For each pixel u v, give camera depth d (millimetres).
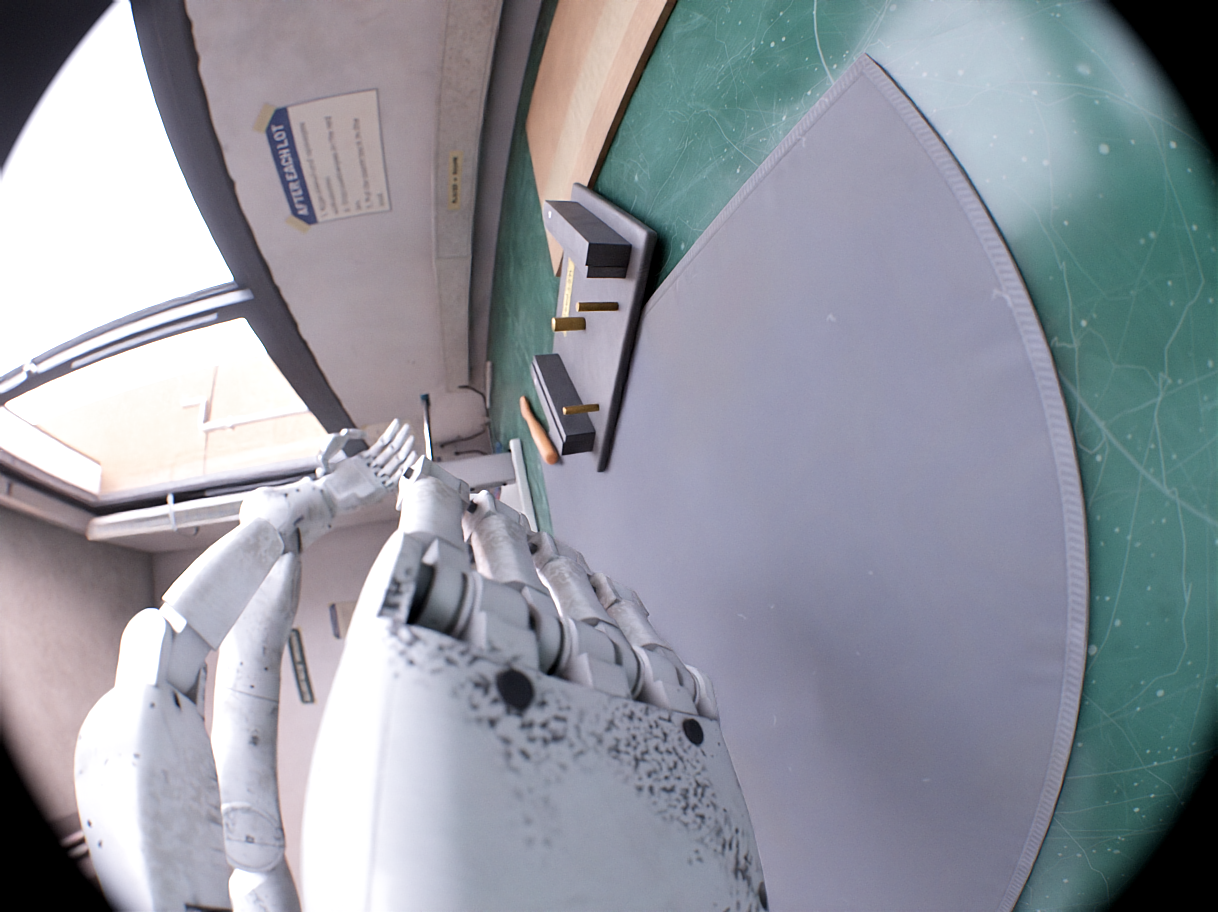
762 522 122
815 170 78
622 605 109
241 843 173
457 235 540
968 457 60
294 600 381
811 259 87
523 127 358
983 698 53
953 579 64
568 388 257
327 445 494
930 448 68
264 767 248
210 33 124
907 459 73
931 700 66
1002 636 52
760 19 74
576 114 207
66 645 625
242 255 425
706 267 127
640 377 186
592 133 190
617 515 239
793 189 86
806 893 95
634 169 165
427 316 740
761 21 74
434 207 476
